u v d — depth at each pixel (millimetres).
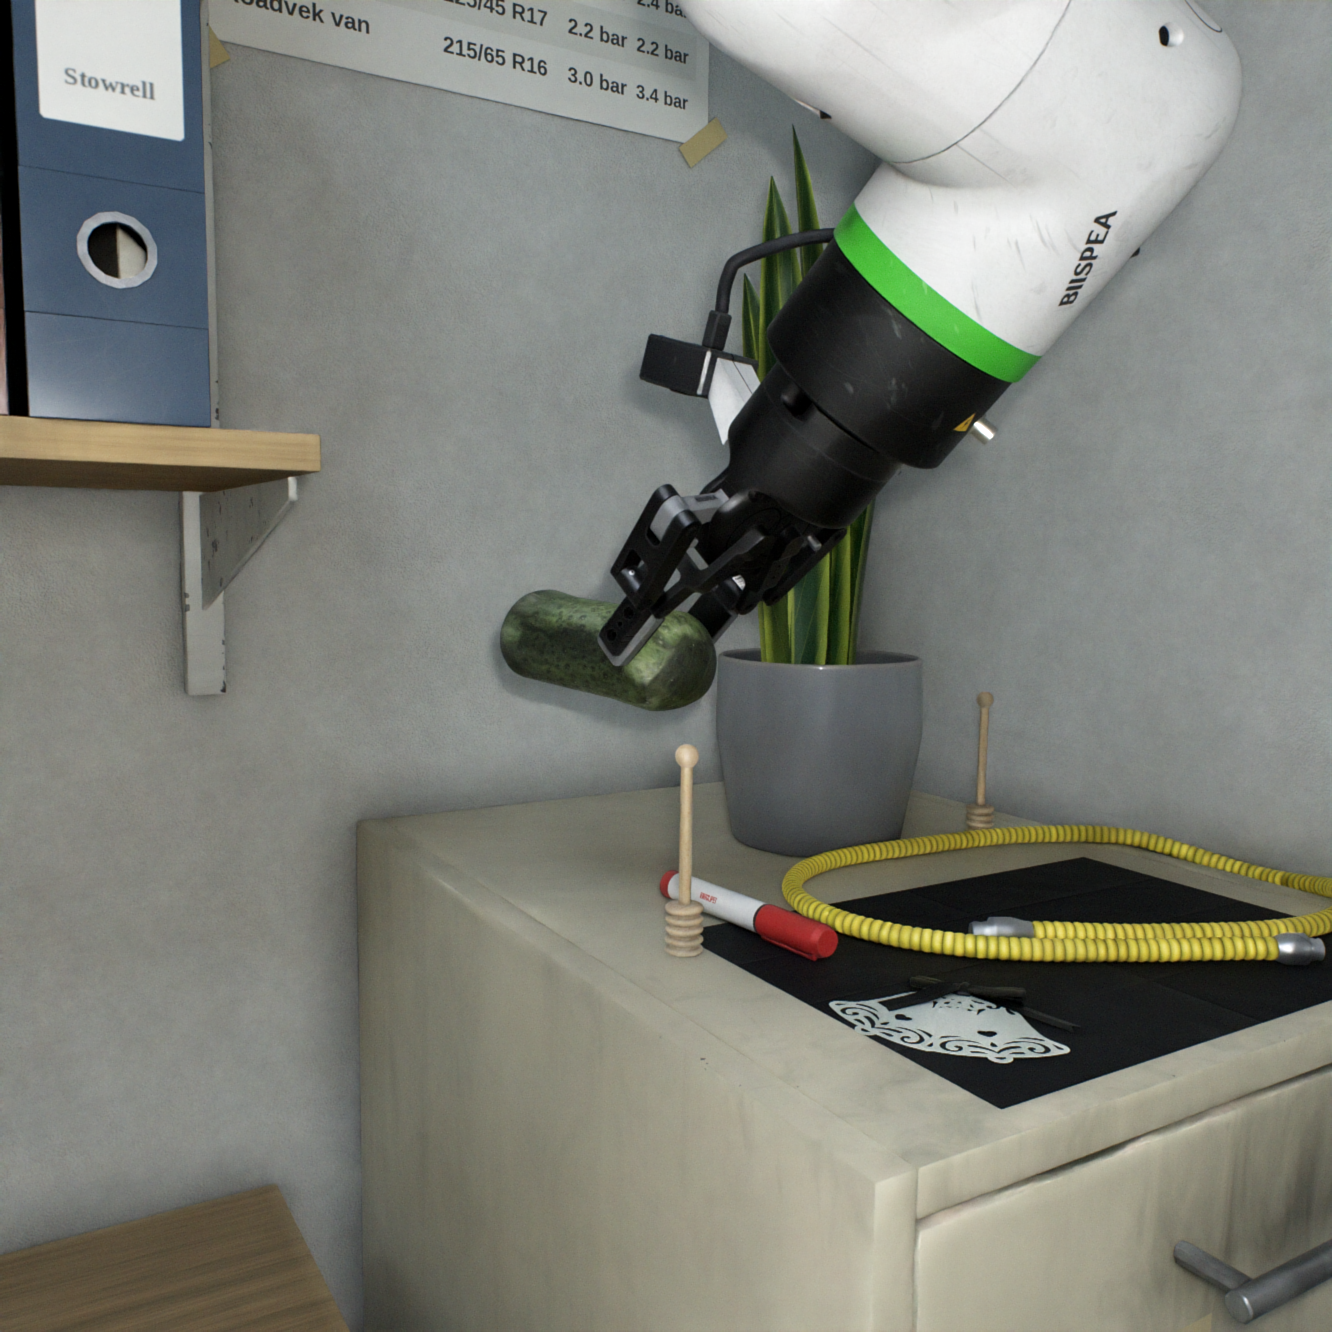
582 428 977
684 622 600
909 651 1097
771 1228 447
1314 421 762
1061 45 386
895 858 812
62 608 790
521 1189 654
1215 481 824
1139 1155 469
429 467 912
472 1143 718
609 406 988
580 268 963
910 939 619
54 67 501
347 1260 938
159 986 845
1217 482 822
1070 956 603
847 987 570
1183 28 412
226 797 857
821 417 505
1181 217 838
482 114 908
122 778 819
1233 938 608
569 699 994
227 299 826
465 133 903
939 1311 417
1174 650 857
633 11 964
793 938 614
